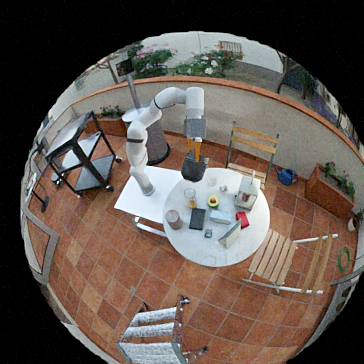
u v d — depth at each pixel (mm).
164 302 1389
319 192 1528
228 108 1576
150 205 1246
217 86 1358
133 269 1554
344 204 1336
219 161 2101
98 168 1995
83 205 1969
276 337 1074
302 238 1557
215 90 1419
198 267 1536
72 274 1509
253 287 1397
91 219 1854
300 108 1074
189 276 1501
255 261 1068
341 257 1340
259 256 1081
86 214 1896
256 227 920
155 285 1473
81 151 1283
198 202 1018
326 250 745
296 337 990
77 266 1563
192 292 1427
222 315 1297
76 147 1188
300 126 1263
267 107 1313
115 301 1385
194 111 562
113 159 2057
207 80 1348
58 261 1582
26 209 916
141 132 673
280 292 1330
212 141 2174
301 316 1135
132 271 1544
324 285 1243
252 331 1171
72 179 2257
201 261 859
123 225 1786
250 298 1348
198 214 948
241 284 1425
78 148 1220
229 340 1152
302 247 1511
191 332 1228
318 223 1608
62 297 1314
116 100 2062
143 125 683
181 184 1087
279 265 1033
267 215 947
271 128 1521
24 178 1588
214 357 1052
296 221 1655
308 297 1232
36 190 2410
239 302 1343
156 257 1604
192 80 1373
